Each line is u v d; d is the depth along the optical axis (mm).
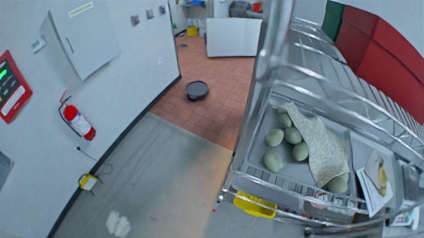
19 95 395
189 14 3952
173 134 1674
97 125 1231
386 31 59
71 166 979
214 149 1526
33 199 488
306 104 605
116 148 1541
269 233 890
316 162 391
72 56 679
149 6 1267
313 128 417
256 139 491
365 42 99
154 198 1171
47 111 687
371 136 425
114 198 1128
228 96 2073
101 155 1355
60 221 751
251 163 414
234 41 2605
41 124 644
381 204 177
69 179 953
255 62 650
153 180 1298
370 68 107
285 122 482
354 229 511
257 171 766
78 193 1062
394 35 51
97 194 1126
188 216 1063
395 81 79
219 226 991
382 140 385
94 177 1163
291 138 438
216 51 2715
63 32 542
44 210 583
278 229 900
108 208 1043
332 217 473
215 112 1879
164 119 1832
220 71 2517
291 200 618
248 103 858
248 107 880
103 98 1221
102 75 1128
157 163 1427
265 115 566
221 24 2406
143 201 1142
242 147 303
